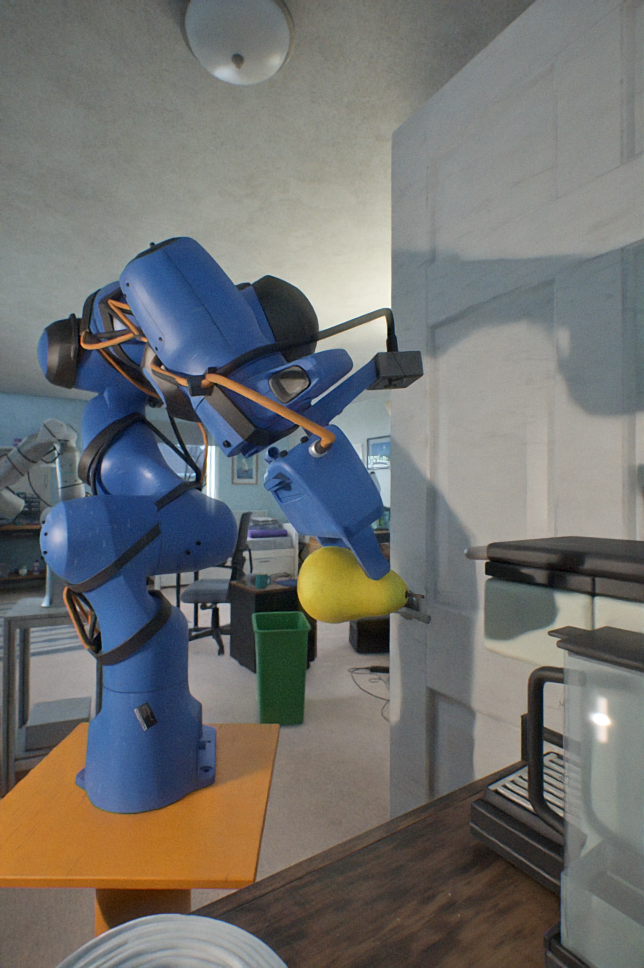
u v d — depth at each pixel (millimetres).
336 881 436
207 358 382
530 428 841
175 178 1945
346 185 1985
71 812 604
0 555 6104
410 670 1073
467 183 959
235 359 371
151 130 1688
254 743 772
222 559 706
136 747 615
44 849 541
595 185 748
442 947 373
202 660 3544
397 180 1125
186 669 671
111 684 626
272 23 1232
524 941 378
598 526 739
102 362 759
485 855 468
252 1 1186
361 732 2486
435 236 1041
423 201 1054
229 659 3568
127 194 2051
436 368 1035
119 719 619
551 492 816
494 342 902
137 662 619
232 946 310
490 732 908
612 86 728
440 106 1016
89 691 2983
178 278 376
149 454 721
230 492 7737
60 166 1877
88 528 586
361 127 1670
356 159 1830
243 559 4049
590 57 756
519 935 383
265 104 1573
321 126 1666
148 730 620
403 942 377
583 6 766
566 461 782
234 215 2203
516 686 853
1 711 2706
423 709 1039
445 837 492
